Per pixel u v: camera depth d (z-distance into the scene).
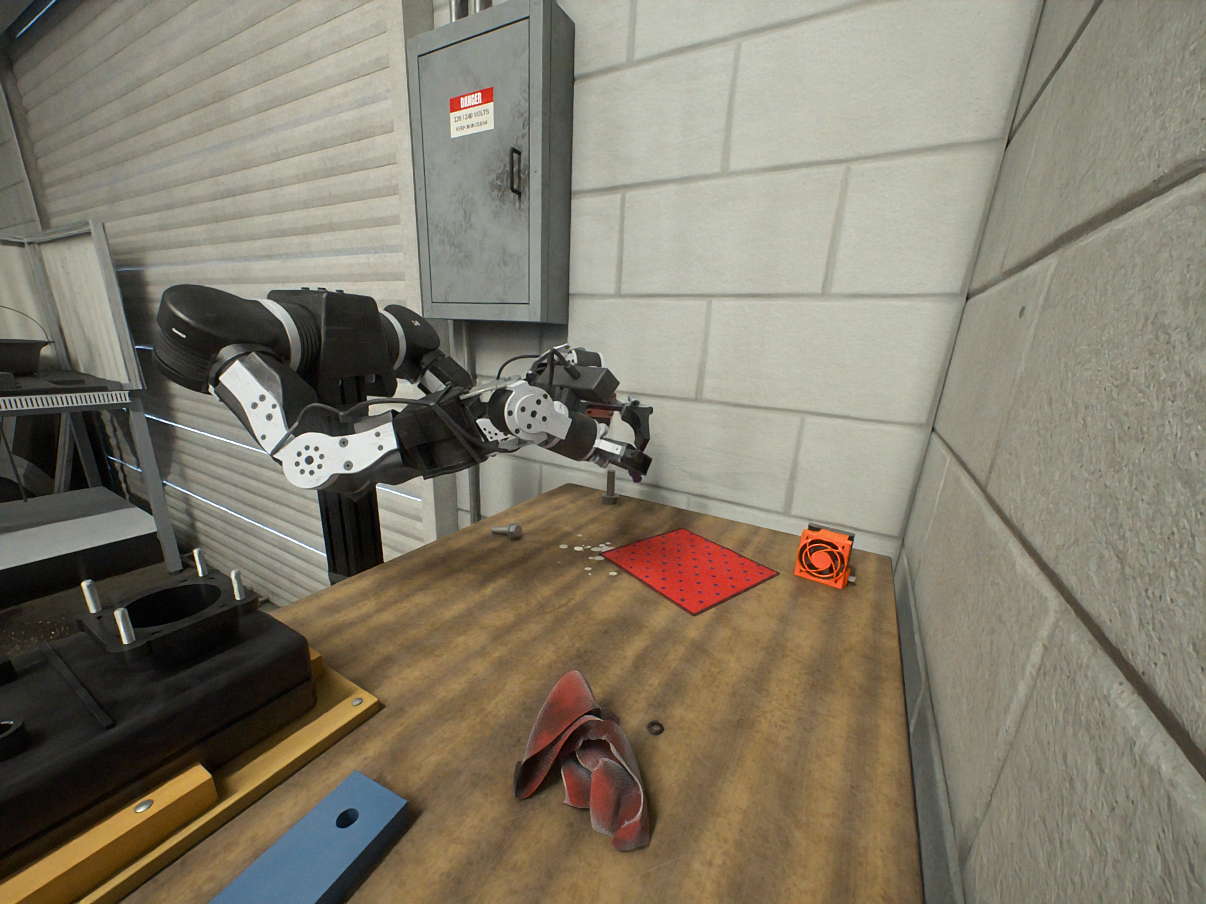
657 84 0.837
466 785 0.330
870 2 0.672
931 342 0.726
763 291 0.829
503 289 0.989
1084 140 0.343
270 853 0.266
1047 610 0.251
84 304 2.139
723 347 0.887
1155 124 0.245
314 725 0.359
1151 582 0.175
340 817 0.289
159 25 1.554
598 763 0.315
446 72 0.934
